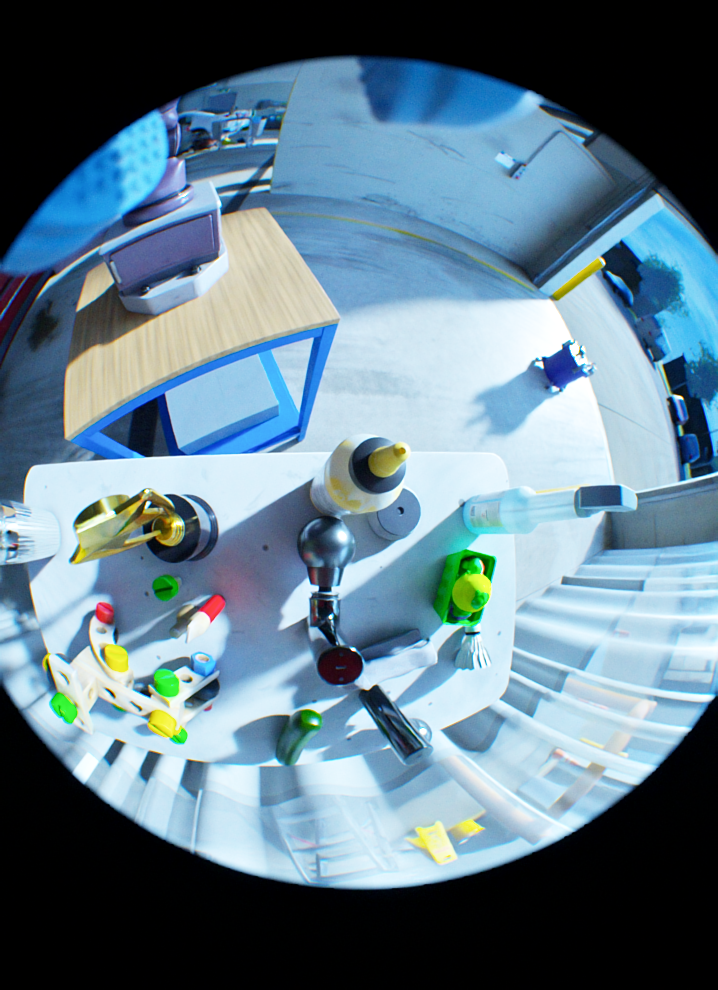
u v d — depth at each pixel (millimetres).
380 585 348
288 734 224
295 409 985
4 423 472
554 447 1639
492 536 418
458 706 338
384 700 267
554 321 2230
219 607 250
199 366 341
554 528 1489
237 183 1380
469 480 424
